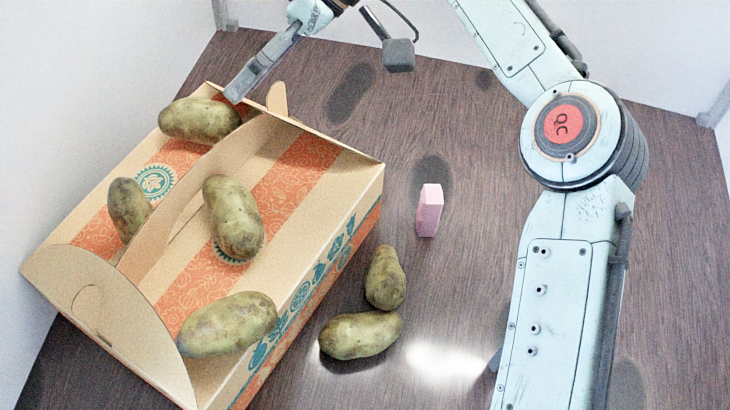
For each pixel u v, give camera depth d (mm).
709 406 615
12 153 535
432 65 957
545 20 341
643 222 778
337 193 647
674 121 904
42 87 562
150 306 493
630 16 792
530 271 294
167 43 830
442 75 942
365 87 920
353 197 644
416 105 899
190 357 482
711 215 789
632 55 850
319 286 658
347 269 725
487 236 759
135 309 503
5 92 503
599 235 273
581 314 267
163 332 493
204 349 481
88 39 626
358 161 675
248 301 513
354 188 652
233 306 506
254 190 646
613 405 622
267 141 690
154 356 505
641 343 668
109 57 682
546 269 288
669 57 830
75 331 660
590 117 280
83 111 653
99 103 685
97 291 511
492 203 791
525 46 341
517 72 341
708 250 751
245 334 499
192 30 905
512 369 284
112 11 661
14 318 582
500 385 286
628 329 680
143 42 758
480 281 719
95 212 623
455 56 955
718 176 835
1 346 562
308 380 639
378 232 758
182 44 882
